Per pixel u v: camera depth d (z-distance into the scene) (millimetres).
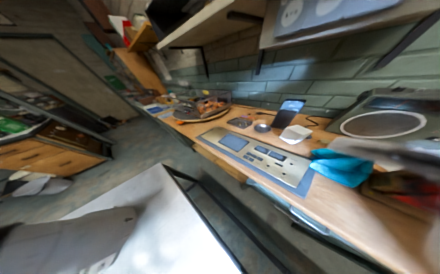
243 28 411
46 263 149
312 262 550
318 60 363
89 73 2066
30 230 152
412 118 235
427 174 102
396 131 265
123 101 2692
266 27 275
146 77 1305
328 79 382
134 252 228
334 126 352
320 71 378
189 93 1140
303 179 244
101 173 1305
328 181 237
